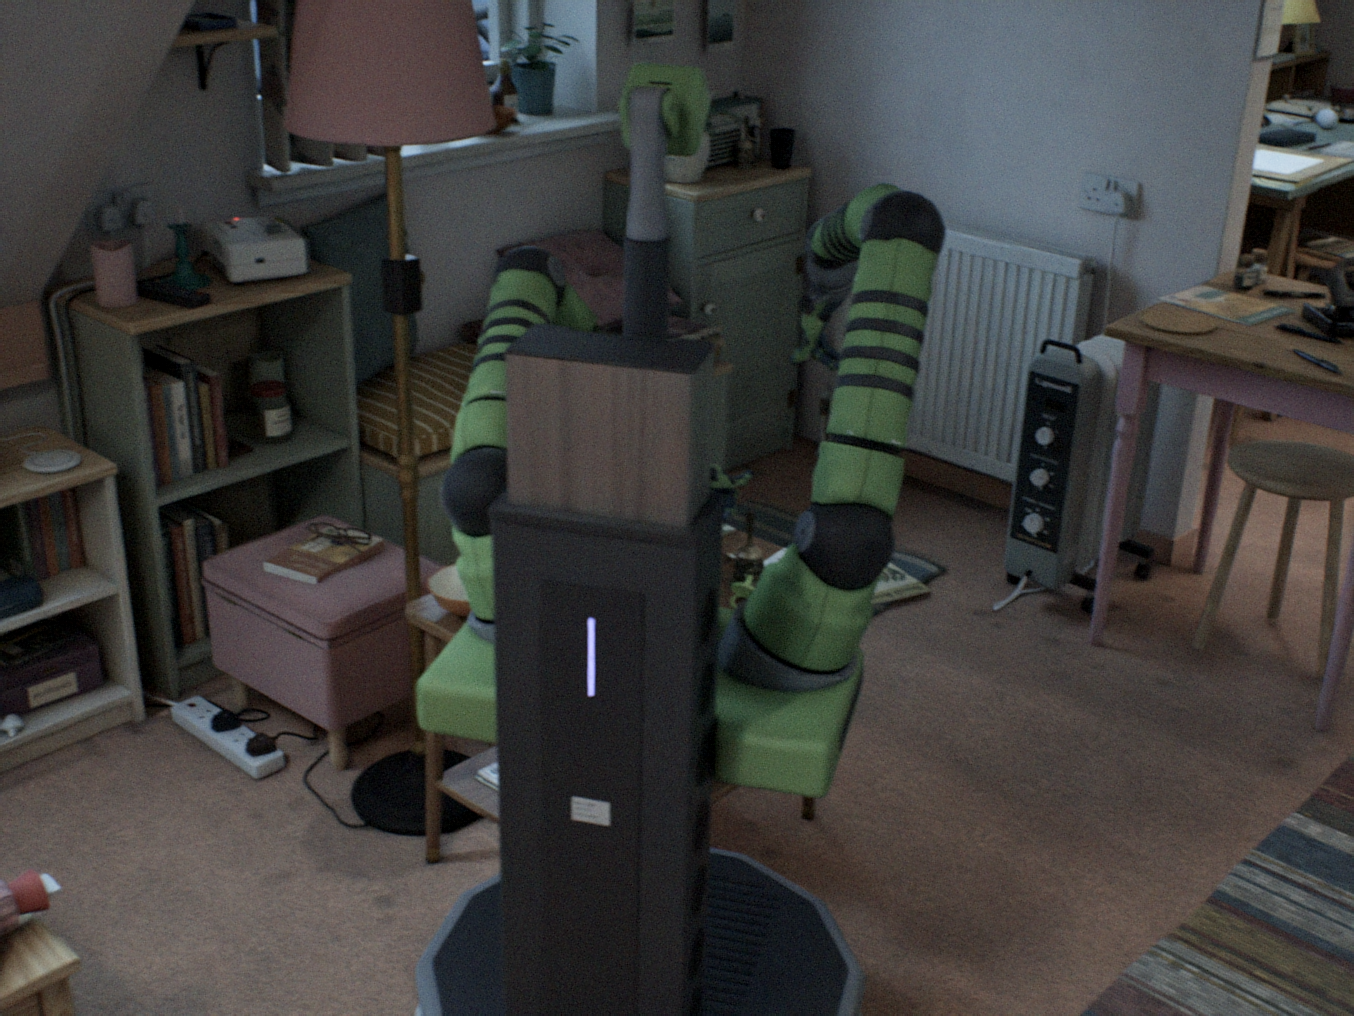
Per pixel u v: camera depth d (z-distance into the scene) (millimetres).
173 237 3472
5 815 3039
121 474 3284
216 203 3523
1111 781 3222
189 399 3306
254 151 3553
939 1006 2619
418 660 2992
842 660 2042
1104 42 3843
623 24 4237
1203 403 3985
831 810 3111
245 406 3725
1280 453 3577
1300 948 2763
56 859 2920
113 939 2725
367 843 2984
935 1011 2608
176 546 3369
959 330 4245
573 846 1952
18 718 3177
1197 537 4063
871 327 1996
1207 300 3583
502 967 2290
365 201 3809
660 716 1847
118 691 3322
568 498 1784
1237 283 3680
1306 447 3613
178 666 3409
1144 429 3894
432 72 2447
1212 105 3706
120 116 2747
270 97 3436
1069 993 2654
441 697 2036
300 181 3539
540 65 4139
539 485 1787
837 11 4342
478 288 4148
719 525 1842
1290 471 3484
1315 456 3565
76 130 2717
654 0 4232
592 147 4290
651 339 1773
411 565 2910
